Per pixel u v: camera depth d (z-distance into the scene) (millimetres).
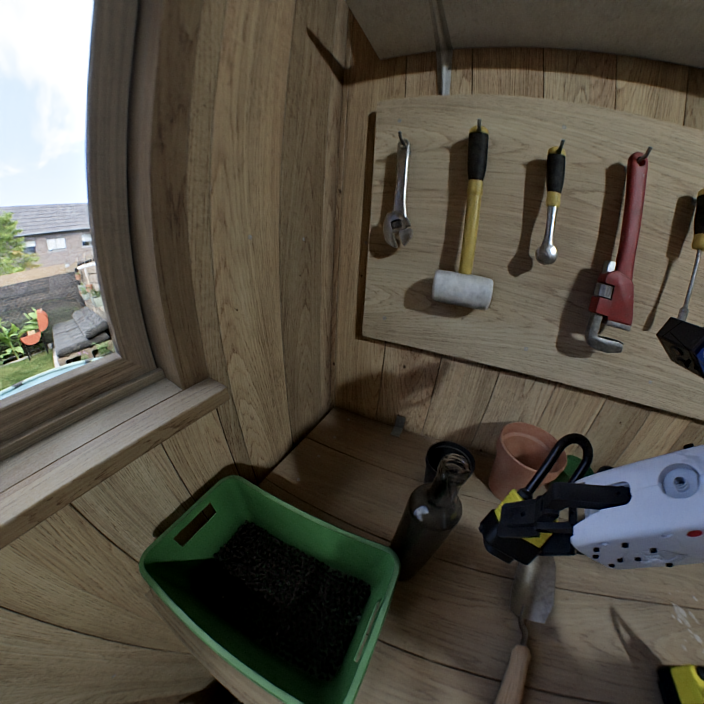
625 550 69
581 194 255
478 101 265
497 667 144
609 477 94
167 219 199
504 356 419
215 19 123
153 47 103
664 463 67
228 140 224
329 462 506
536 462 411
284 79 245
